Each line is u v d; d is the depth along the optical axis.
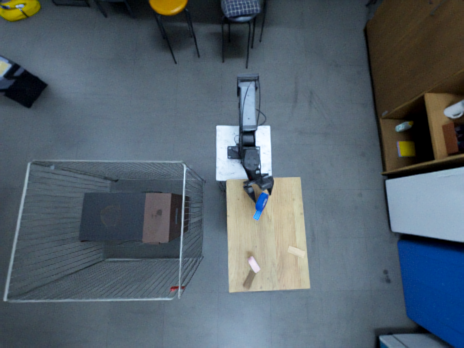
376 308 1.403
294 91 1.668
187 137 1.565
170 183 1.499
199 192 1.496
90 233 0.988
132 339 1.315
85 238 0.984
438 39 1.122
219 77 1.664
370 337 1.370
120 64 1.651
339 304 1.399
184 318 1.348
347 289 1.417
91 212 1.006
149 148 1.539
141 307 1.350
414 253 1.341
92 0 1.746
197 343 1.325
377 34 1.596
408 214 1.315
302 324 1.368
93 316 1.330
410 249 1.371
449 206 1.067
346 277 1.431
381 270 1.448
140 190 1.482
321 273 1.429
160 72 1.652
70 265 1.378
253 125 0.634
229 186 0.848
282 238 0.819
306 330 1.363
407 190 1.324
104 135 1.544
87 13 1.722
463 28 1.001
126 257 1.400
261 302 1.382
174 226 1.092
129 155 1.524
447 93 1.215
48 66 1.625
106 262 1.389
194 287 1.383
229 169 0.897
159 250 1.416
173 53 1.687
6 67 1.404
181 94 1.626
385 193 1.547
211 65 1.681
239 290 0.780
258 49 1.724
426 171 1.438
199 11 1.768
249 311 1.370
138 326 1.329
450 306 1.119
